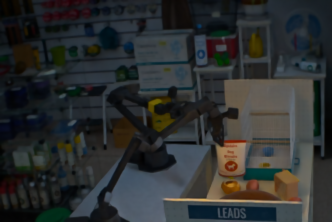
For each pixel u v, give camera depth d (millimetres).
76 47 5074
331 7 4473
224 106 4720
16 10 4950
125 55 5037
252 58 4391
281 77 4229
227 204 1846
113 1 4780
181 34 4487
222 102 5064
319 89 4834
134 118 2927
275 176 2505
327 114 4926
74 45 5087
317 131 4492
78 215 2585
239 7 4621
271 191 2551
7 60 5297
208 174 3156
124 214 2553
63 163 3819
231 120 3008
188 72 4525
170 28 4659
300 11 4547
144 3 4769
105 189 2362
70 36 5051
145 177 2847
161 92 4633
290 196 2444
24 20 5031
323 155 4472
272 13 4606
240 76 4808
